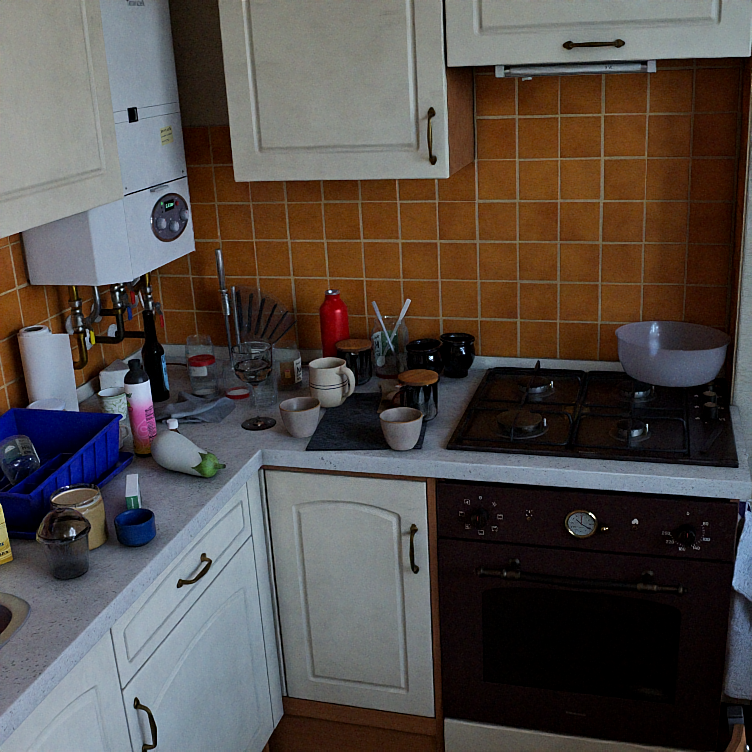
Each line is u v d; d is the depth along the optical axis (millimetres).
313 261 2523
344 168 2103
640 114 2182
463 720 2174
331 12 1999
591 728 2080
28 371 2127
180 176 2356
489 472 1928
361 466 2004
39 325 2154
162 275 2662
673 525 1875
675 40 1835
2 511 1615
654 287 2302
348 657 2204
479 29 1933
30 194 1721
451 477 1955
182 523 1750
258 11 2040
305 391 2387
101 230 2109
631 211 2258
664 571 1910
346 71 2032
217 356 2676
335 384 2233
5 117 1640
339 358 2288
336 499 2071
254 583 2103
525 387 2269
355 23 1993
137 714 1631
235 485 1938
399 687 2195
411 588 2093
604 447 1925
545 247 2343
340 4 1988
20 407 2194
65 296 2345
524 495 1942
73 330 2367
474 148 2316
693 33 1822
